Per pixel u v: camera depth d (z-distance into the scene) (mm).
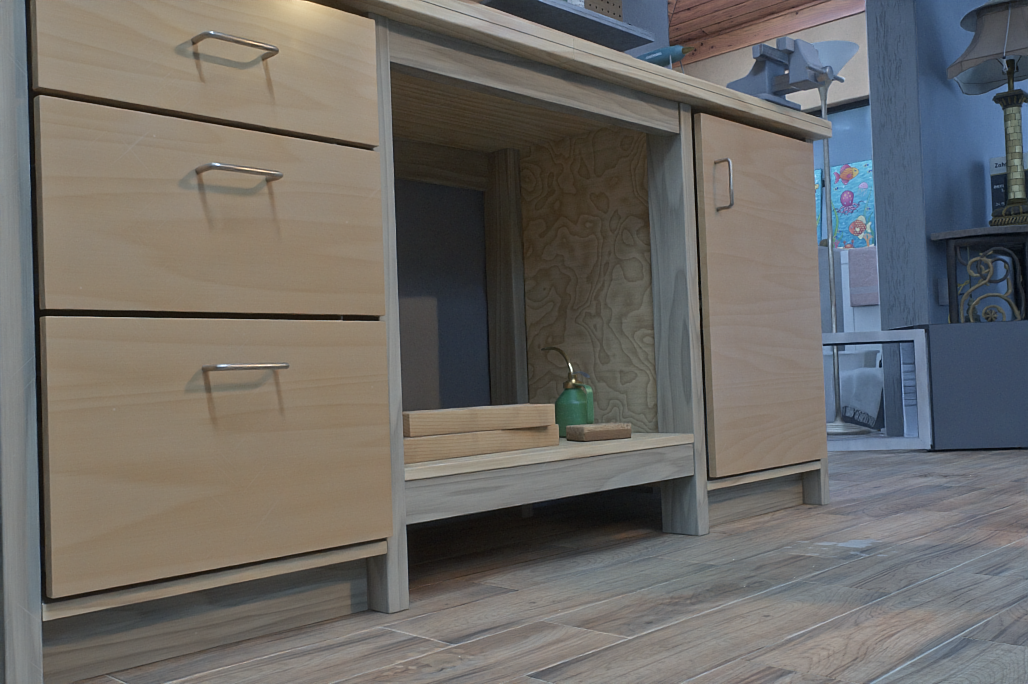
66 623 1141
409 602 1480
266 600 1325
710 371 1984
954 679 1032
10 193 1073
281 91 1297
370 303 1384
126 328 1135
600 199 2175
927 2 4391
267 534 1252
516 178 2336
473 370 2341
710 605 1389
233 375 1228
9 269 1068
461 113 2007
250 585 1310
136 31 1160
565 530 2097
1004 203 4673
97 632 1166
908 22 4308
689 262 1978
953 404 3529
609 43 2680
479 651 1202
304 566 1311
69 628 1144
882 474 2908
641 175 2096
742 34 7067
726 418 2010
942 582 1480
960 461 3190
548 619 1345
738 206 2080
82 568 1088
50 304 1077
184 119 1198
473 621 1350
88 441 1099
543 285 2296
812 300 2288
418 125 2089
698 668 1100
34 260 1151
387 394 1398
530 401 2328
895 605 1351
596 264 2184
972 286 4621
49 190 1082
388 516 1389
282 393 1277
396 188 2200
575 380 2008
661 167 2014
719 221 2025
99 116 1125
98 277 1115
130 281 1141
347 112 1371
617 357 2145
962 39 4670
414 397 2209
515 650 1200
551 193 2276
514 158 2334
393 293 1440
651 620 1319
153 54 1174
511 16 1625
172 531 1163
